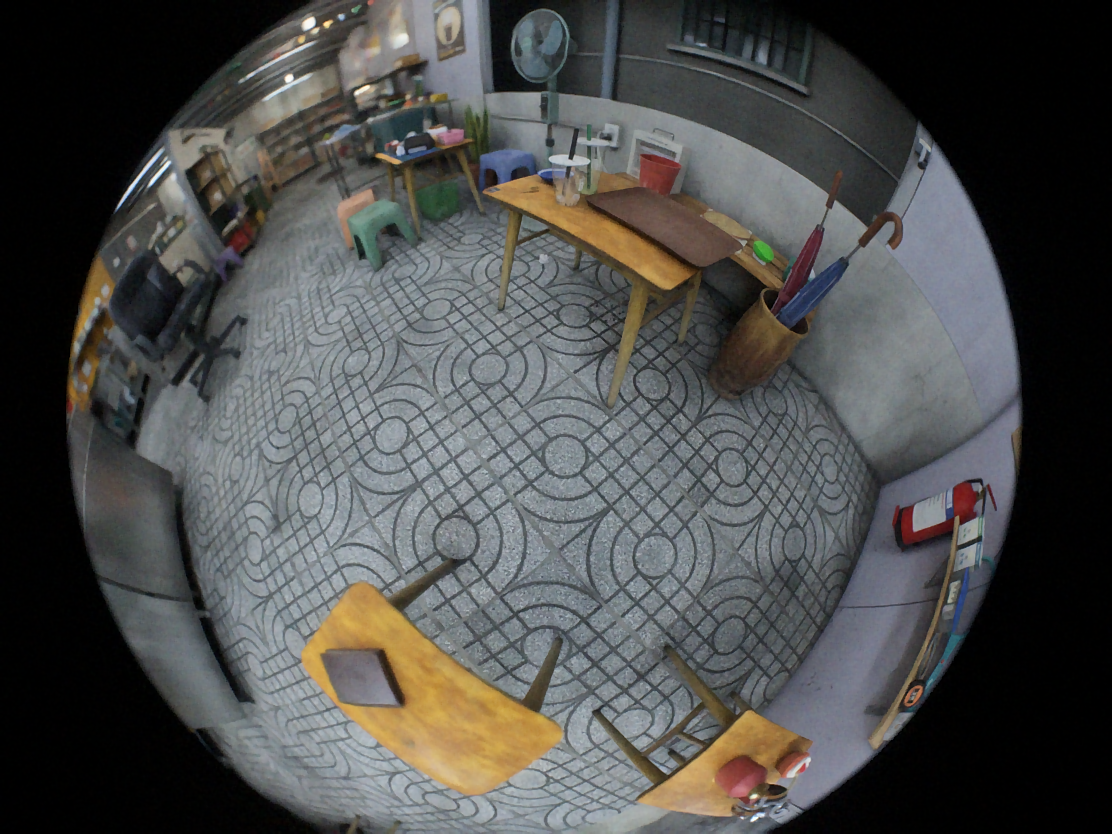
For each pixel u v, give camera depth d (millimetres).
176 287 625
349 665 248
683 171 823
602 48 916
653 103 1168
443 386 965
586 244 552
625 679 573
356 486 809
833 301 704
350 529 748
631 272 517
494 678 578
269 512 741
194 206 733
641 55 831
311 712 404
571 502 805
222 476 777
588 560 735
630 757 288
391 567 709
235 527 691
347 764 299
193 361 1107
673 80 900
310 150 3104
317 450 856
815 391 978
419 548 739
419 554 731
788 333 588
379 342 1057
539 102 1042
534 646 627
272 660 475
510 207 647
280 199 2674
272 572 645
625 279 1211
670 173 744
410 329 1081
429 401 940
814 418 919
